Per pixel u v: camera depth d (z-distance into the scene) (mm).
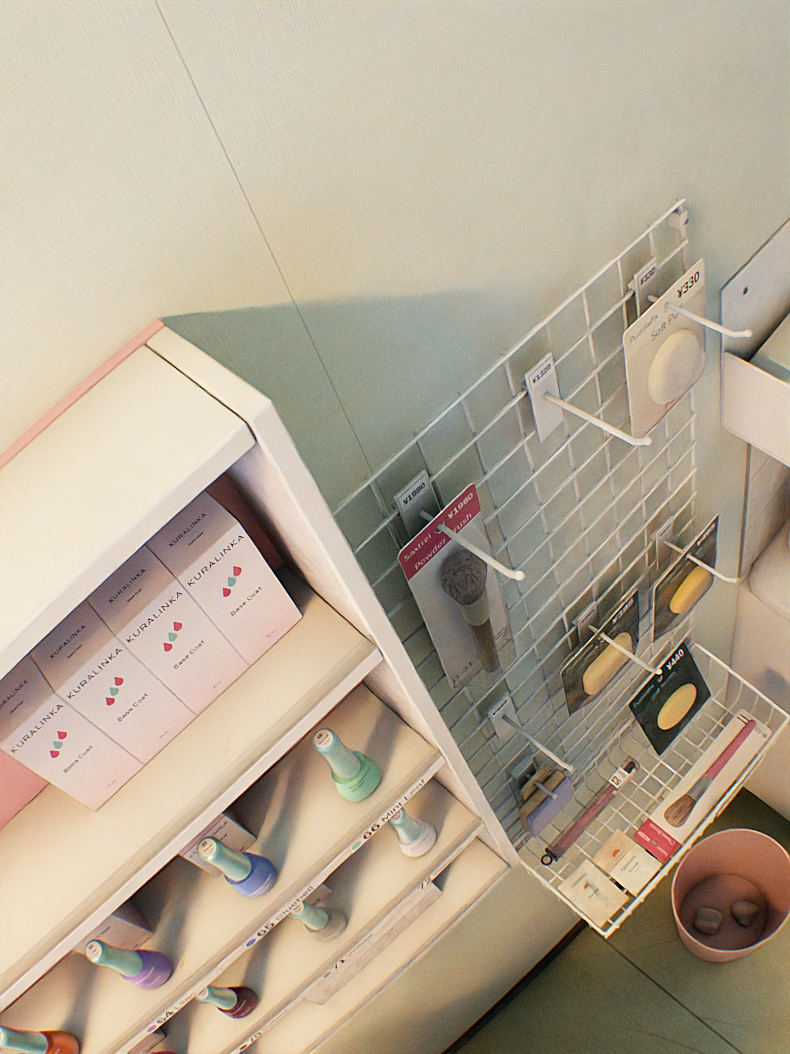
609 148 506
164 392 336
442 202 442
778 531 1116
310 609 466
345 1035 1046
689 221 607
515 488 625
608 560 792
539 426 573
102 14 277
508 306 520
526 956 1457
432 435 534
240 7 311
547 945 1522
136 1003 506
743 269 694
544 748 731
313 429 466
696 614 1055
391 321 463
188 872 553
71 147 300
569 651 836
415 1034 1278
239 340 404
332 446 482
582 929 1622
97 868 411
